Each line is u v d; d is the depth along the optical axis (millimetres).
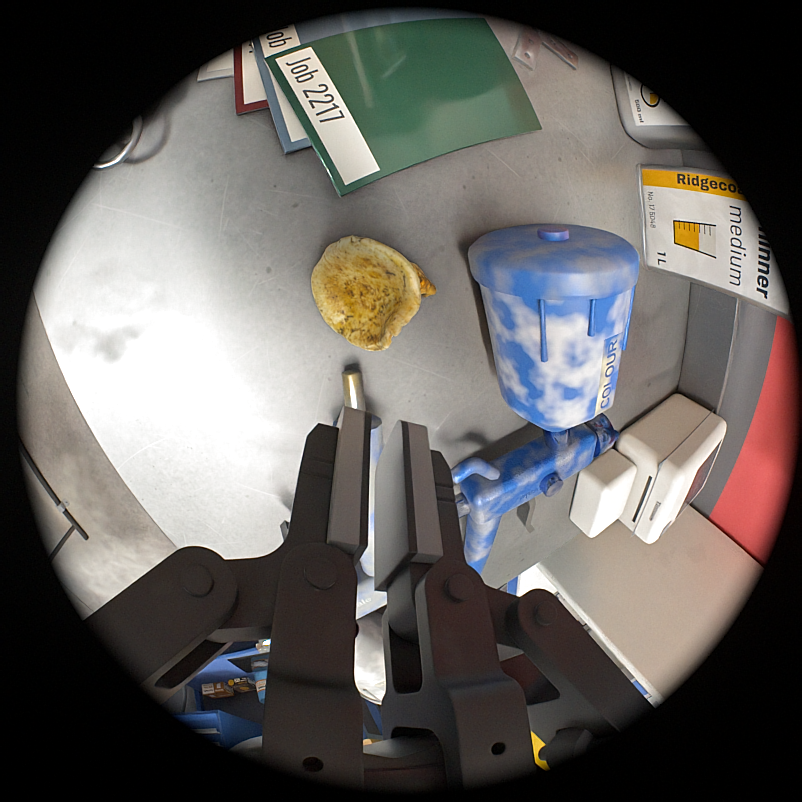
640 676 258
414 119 143
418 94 136
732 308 276
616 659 728
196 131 111
